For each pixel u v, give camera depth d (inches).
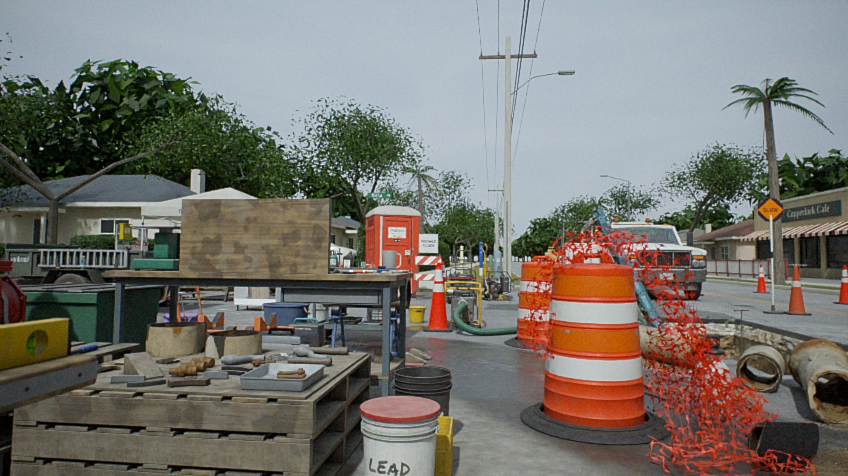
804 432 100.51
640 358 122.82
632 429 115.81
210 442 81.30
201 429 83.63
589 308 120.31
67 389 30.58
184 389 84.08
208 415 81.52
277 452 80.02
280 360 108.71
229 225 128.10
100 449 83.29
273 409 80.49
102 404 83.45
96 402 83.57
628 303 121.51
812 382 134.04
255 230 127.28
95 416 83.46
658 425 120.11
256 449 80.42
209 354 111.24
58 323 31.73
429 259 509.71
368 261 549.56
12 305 119.31
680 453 97.65
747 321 353.45
